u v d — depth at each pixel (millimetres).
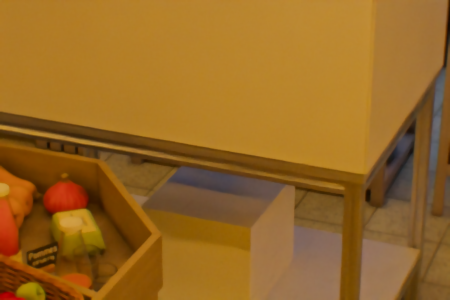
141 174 5325
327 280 4082
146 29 3400
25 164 3537
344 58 3206
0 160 3566
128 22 3413
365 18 3141
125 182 5257
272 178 3448
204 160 3513
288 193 4040
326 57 3224
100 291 2833
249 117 3382
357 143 3286
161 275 3115
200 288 3907
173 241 3877
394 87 3454
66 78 3565
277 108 3338
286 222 4070
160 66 3428
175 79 3426
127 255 3240
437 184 4954
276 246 4011
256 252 3830
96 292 2832
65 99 3595
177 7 3336
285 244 4099
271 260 3986
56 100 3608
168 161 3560
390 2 3258
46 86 3603
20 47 3585
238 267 3820
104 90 3530
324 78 3250
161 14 3363
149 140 3546
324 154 3337
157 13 3367
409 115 3717
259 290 3920
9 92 3663
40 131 3708
